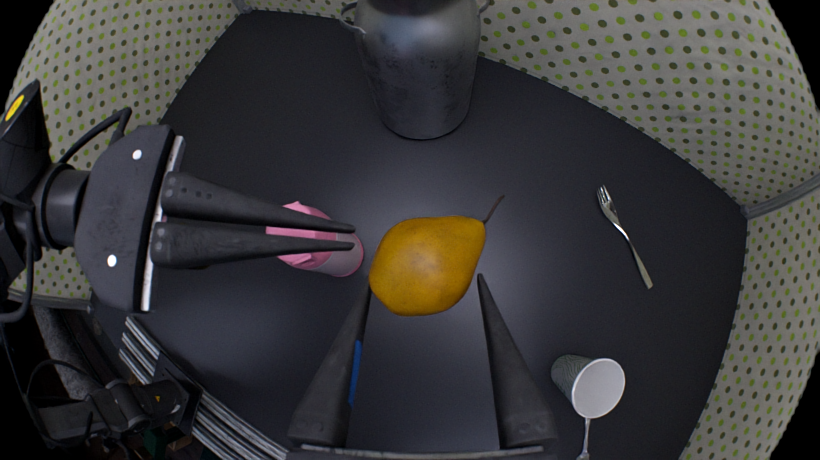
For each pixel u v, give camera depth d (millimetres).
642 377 393
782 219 293
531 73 512
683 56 282
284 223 166
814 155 136
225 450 407
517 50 475
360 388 430
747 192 384
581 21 348
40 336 1399
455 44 302
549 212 463
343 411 125
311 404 121
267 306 465
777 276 282
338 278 466
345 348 151
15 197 64
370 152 505
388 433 412
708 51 240
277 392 435
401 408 420
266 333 456
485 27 458
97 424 209
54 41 172
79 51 264
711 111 322
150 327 472
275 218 161
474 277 452
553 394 406
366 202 488
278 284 471
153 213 135
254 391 437
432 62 315
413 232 181
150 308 124
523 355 423
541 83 512
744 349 319
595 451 374
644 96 403
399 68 326
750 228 406
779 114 193
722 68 242
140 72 453
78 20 211
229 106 555
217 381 444
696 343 391
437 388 423
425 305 178
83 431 173
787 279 247
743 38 167
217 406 415
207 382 444
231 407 433
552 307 434
